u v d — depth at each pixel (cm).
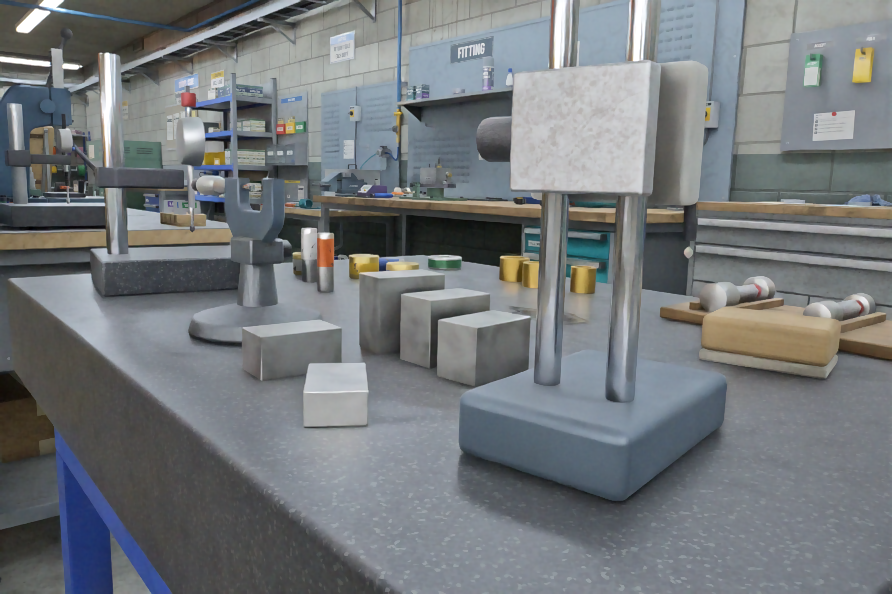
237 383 45.6
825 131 271.1
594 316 72.3
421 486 30.7
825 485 31.8
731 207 247.8
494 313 50.6
